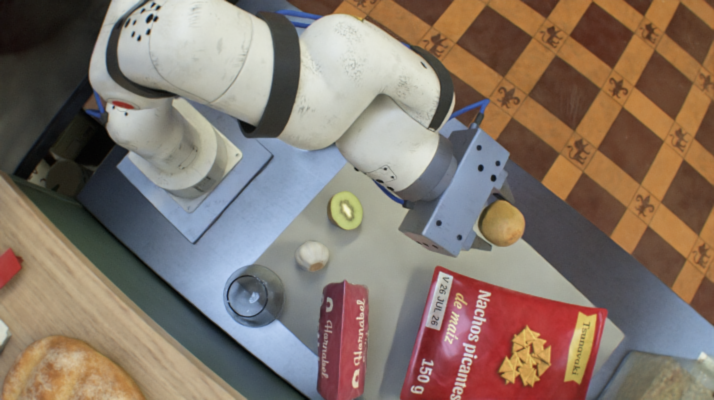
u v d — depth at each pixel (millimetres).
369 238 861
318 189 878
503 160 578
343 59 425
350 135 514
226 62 377
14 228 613
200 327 781
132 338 592
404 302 844
